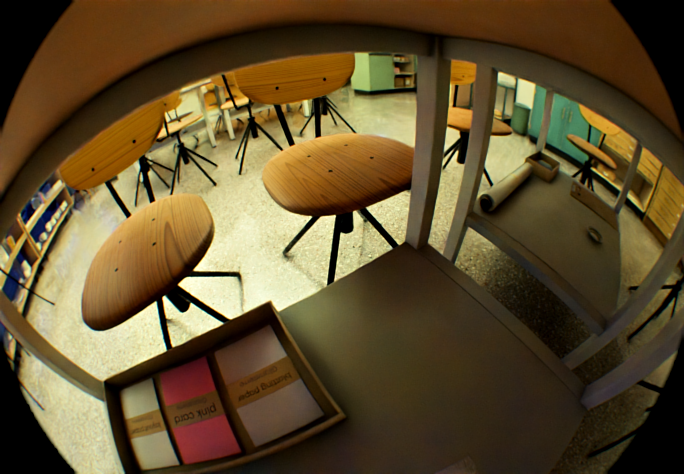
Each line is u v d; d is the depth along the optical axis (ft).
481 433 0.781
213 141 7.247
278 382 1.113
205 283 2.842
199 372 1.119
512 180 2.272
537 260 1.614
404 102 10.273
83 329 1.996
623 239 2.483
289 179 1.733
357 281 1.688
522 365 1.018
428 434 0.860
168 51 0.378
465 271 2.690
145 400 0.888
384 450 0.828
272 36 0.584
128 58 0.244
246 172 5.270
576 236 1.742
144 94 0.456
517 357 1.070
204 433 0.818
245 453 0.791
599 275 1.302
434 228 3.322
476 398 0.955
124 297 0.951
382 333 1.370
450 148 3.432
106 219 4.741
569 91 0.471
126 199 5.483
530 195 2.361
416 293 1.563
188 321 2.389
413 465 0.732
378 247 3.132
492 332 1.247
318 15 0.480
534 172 2.778
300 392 1.070
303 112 9.575
